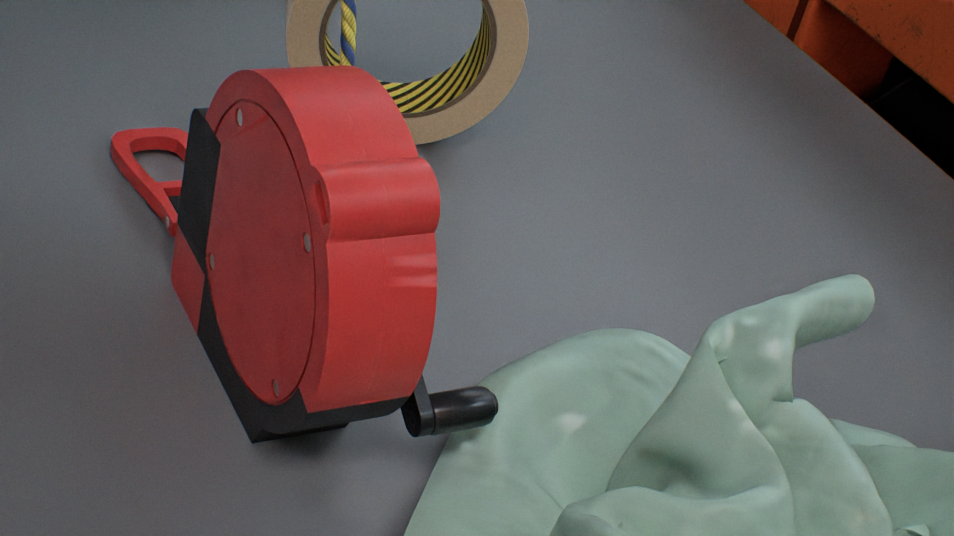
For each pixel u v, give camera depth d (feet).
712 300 2.010
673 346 1.712
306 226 1.345
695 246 2.123
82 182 1.890
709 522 1.300
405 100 2.163
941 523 1.468
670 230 2.145
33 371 1.562
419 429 1.467
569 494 1.574
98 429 1.512
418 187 1.339
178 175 1.959
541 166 2.215
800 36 3.161
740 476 1.356
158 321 1.688
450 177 2.123
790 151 2.469
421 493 1.550
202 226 1.622
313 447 1.571
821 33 3.171
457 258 1.948
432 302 1.377
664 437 1.396
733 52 2.777
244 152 1.474
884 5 2.910
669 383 1.679
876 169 2.494
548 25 2.673
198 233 1.637
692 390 1.386
